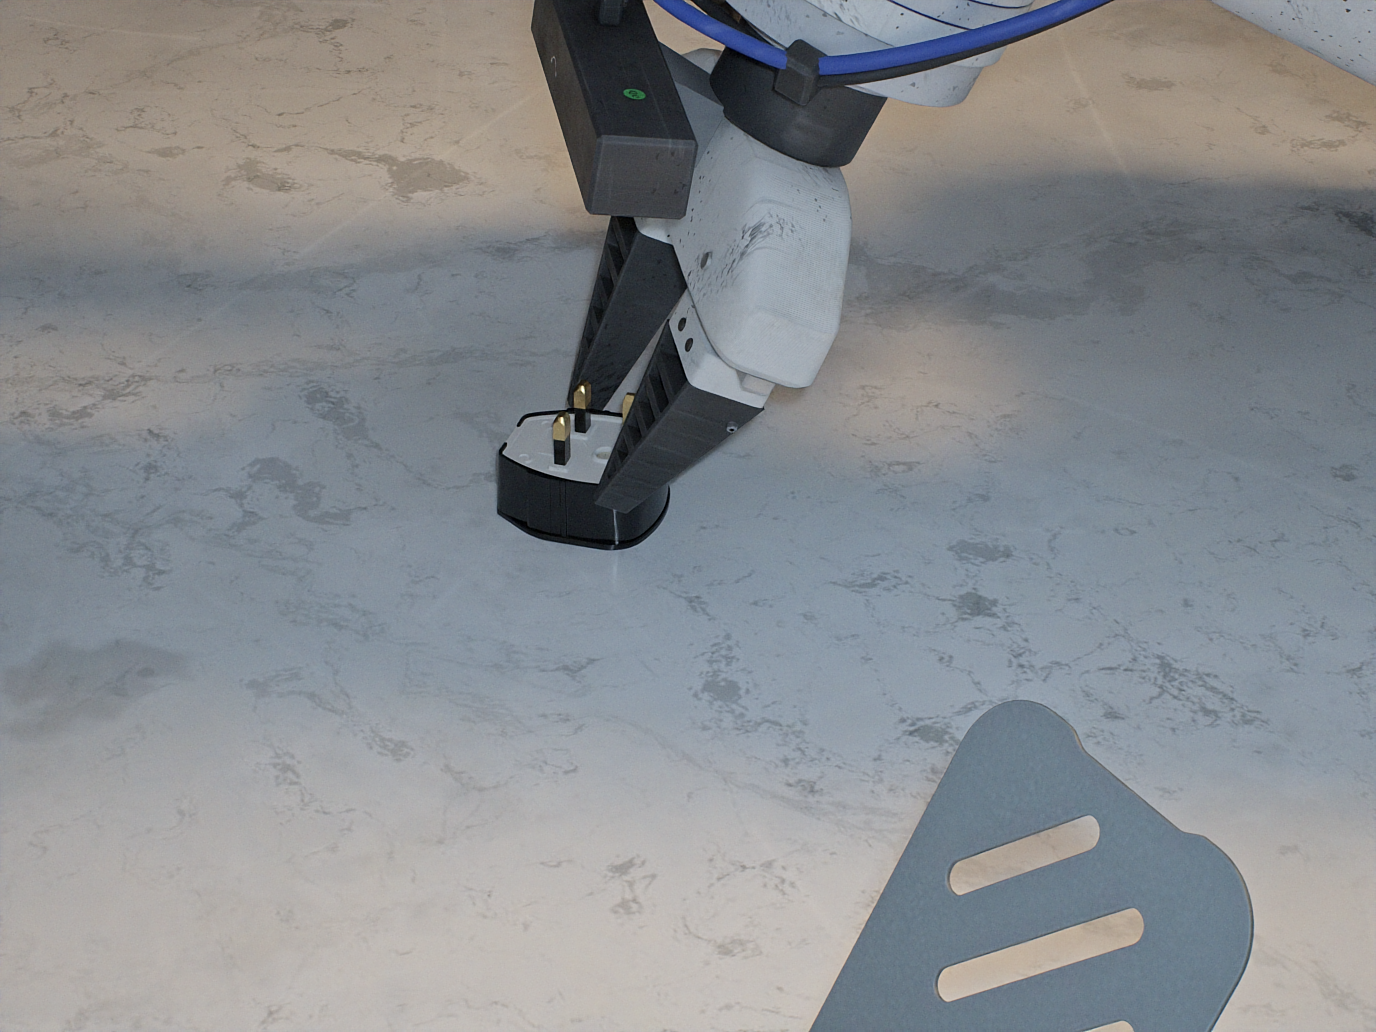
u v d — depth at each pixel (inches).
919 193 45.09
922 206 44.67
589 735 32.24
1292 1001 28.44
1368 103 48.51
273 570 35.18
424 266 42.60
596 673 33.32
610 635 34.02
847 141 33.08
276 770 31.59
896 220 44.21
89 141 46.45
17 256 42.72
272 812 30.92
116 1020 27.98
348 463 37.49
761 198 32.02
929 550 35.78
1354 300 42.01
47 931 29.14
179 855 30.25
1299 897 29.87
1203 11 52.18
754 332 31.58
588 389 36.19
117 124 47.06
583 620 34.29
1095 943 29.18
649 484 34.60
